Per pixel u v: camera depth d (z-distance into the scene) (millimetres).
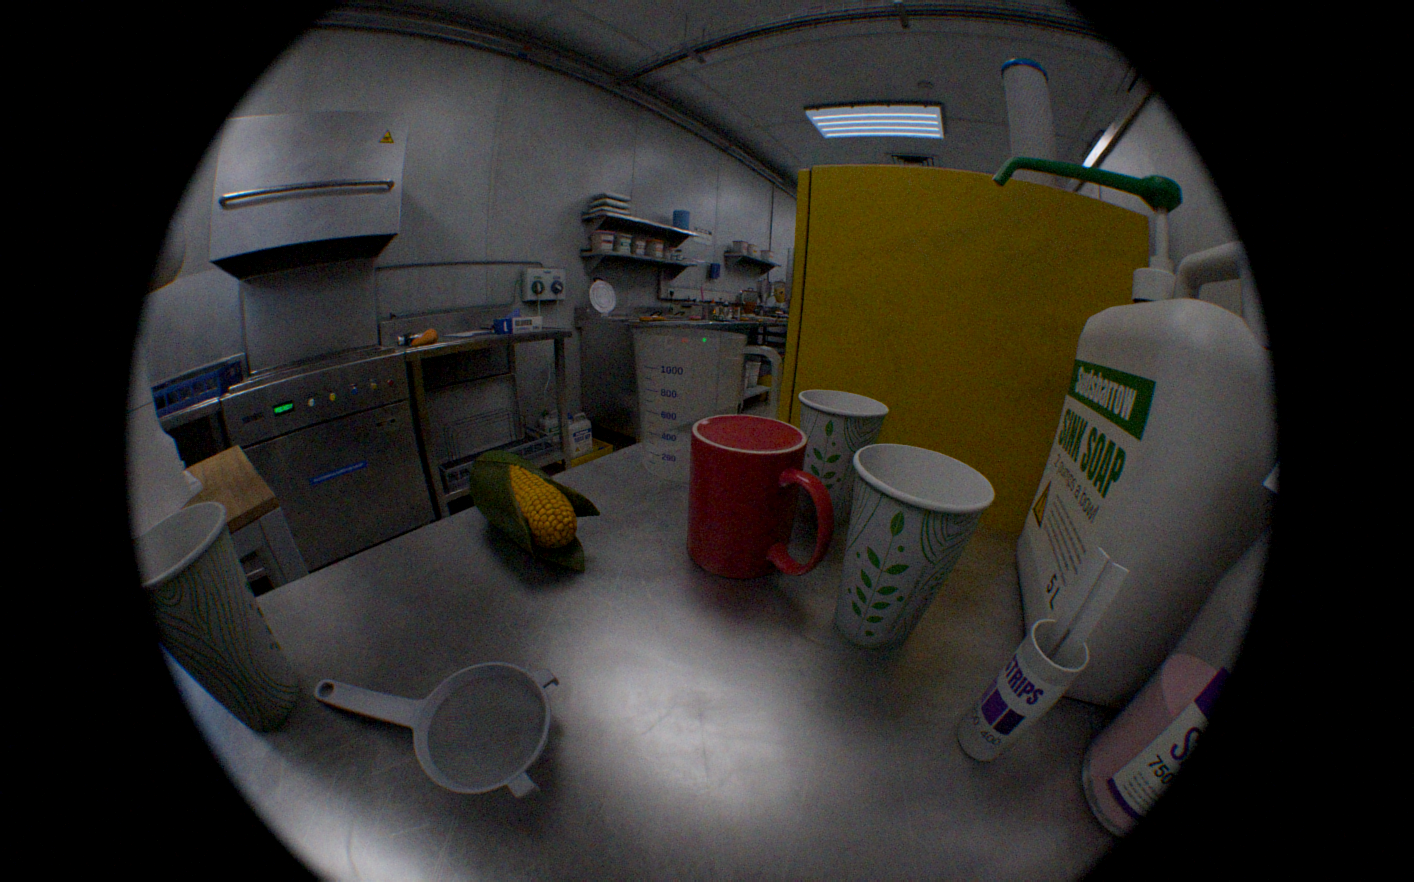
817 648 200
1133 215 178
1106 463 135
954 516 146
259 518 229
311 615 156
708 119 2875
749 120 2837
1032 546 225
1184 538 78
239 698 62
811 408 299
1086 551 136
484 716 136
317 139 563
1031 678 99
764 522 242
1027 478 343
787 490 241
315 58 513
